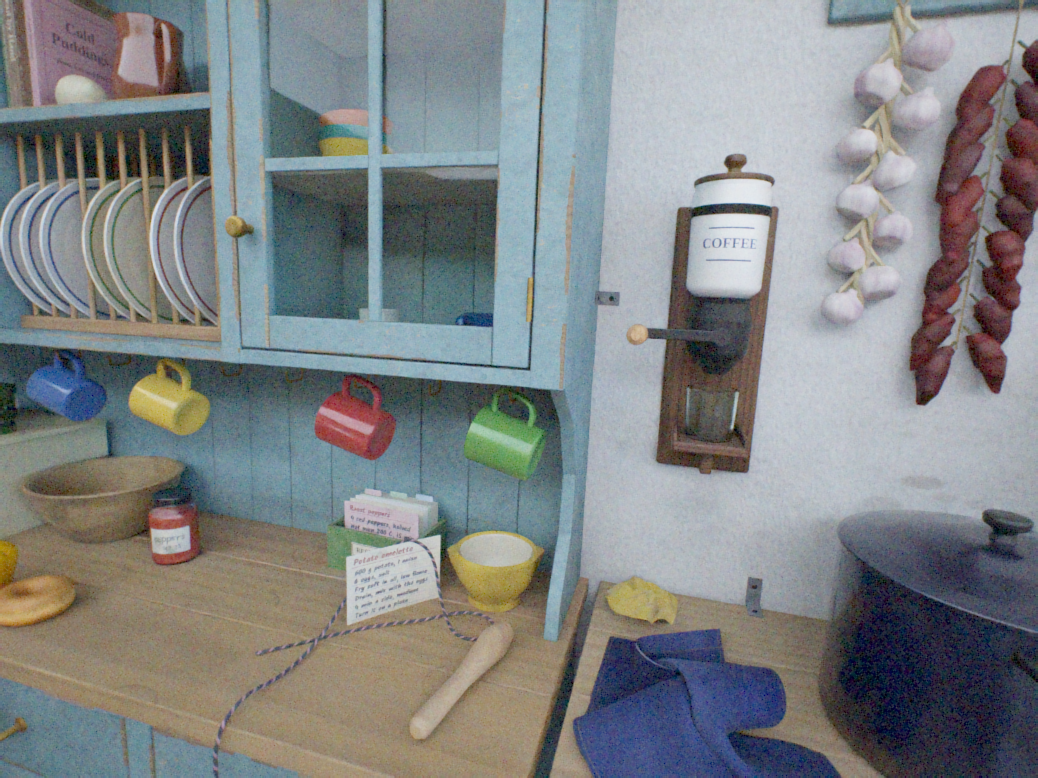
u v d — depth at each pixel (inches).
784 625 32.74
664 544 36.16
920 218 29.60
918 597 20.62
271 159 27.64
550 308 24.65
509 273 24.94
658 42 31.91
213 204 31.91
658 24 31.77
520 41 23.33
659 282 33.84
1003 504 30.47
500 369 25.80
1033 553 21.78
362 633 30.34
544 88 23.33
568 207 23.76
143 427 46.27
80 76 33.91
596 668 28.22
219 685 25.93
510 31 23.38
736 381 32.69
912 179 27.95
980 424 30.22
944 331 29.06
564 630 31.37
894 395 31.18
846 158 28.80
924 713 20.71
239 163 28.05
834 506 32.92
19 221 35.32
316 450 41.70
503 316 25.32
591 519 37.32
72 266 35.47
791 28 29.98
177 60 33.58
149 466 45.63
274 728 23.52
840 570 25.02
